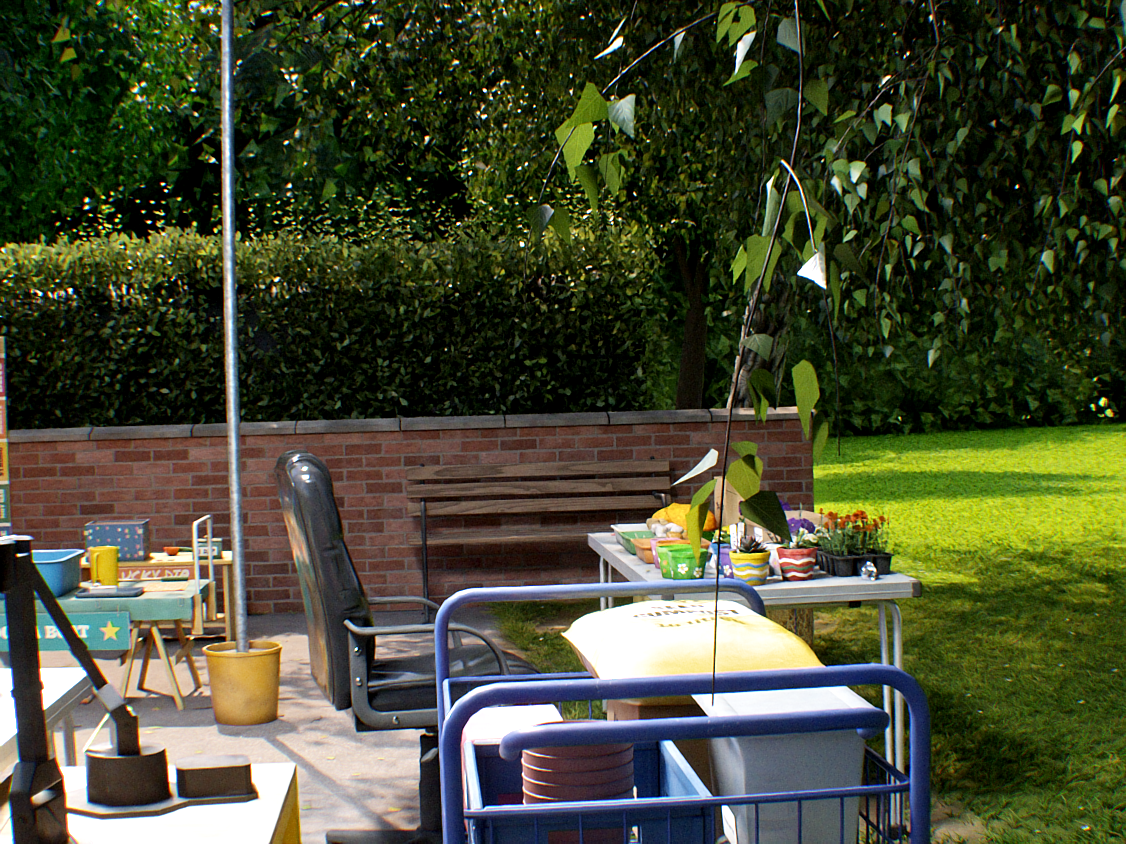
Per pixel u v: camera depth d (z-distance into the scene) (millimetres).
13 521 8780
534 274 10052
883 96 6206
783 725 1530
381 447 8985
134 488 8850
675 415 9131
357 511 8979
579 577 9116
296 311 9272
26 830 1695
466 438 9032
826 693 1828
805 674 1609
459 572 9045
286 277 9576
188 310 9401
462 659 4006
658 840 1647
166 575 7682
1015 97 5005
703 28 5520
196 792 2273
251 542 8921
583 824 1638
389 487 8993
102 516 8833
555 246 9538
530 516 9080
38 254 9177
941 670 6523
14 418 9197
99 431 8826
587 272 9656
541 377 9401
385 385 9327
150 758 2244
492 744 1952
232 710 5769
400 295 9511
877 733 1587
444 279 9550
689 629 2043
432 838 3847
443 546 9031
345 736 5579
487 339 9370
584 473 8897
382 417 9595
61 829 1764
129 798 2222
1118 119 2946
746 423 9193
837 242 7035
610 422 9079
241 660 5745
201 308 9482
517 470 8865
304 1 7008
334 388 9237
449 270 10101
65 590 6166
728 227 6865
